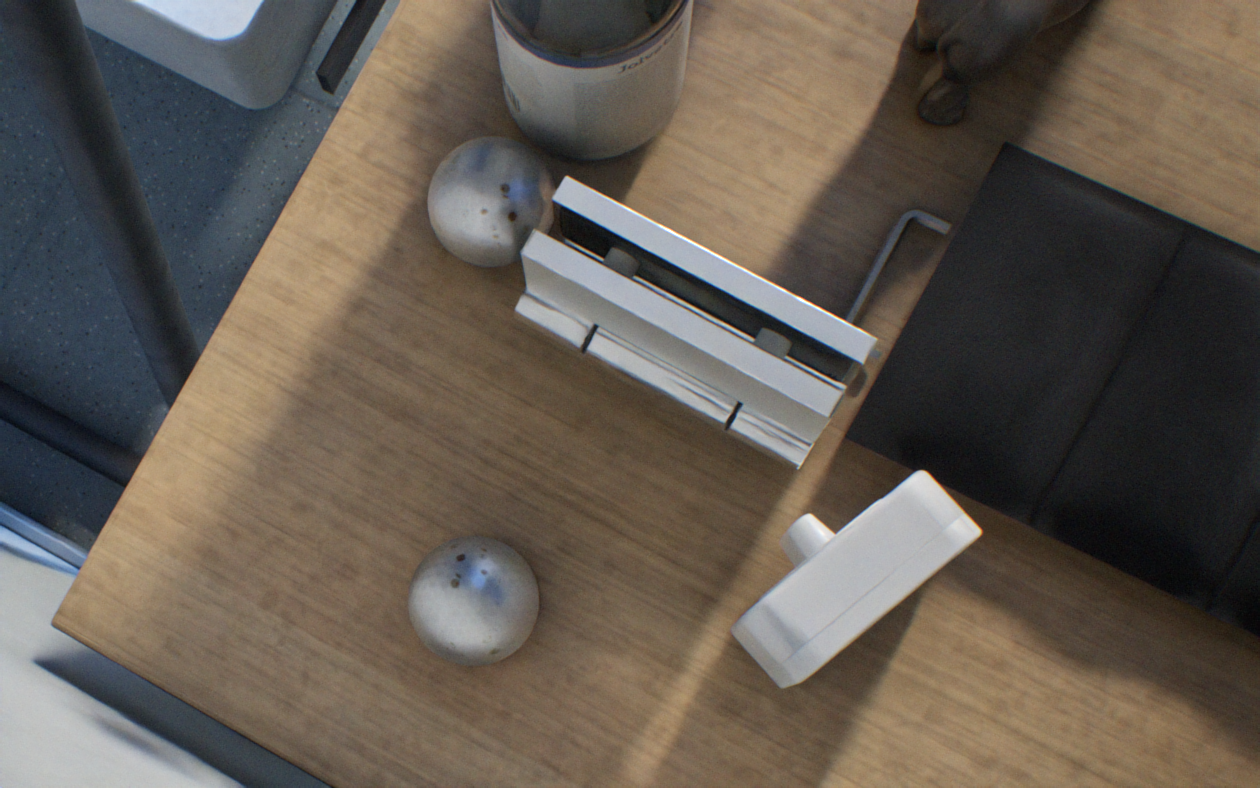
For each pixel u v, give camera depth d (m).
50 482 1.426
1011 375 0.580
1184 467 0.569
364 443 0.637
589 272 0.532
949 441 0.589
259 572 0.638
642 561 0.619
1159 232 0.590
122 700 0.690
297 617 0.634
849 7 0.627
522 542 0.625
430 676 0.626
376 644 0.629
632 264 0.544
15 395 1.395
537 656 0.621
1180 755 0.588
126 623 0.643
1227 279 0.580
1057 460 0.586
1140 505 0.574
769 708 0.608
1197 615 0.591
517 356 0.632
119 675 0.771
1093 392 0.585
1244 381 0.568
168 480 0.646
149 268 0.978
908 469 0.609
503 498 0.628
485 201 0.597
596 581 0.620
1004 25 0.566
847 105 0.624
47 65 0.768
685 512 0.618
